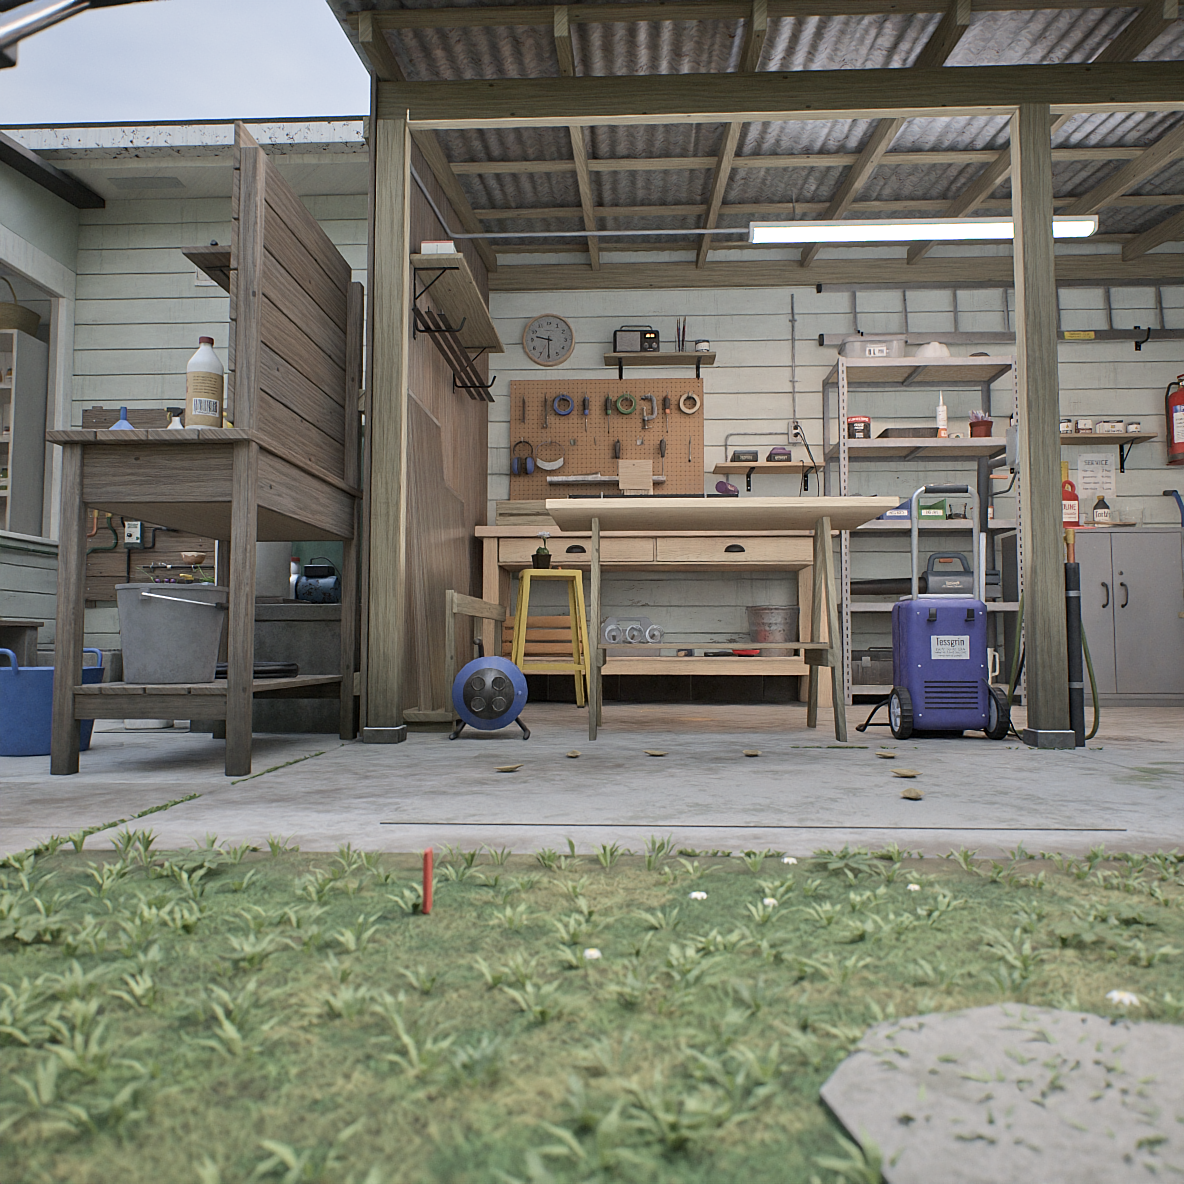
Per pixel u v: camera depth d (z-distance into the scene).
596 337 5.217
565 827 1.531
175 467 2.186
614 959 0.894
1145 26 2.731
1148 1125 0.566
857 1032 0.701
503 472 5.191
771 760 2.396
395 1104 0.611
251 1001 0.766
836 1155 0.551
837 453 5.017
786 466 4.907
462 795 1.836
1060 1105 0.591
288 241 2.520
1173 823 1.567
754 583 5.089
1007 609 4.605
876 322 5.151
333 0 2.724
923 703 2.940
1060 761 2.403
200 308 5.332
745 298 5.193
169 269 5.355
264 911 1.054
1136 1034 0.699
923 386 5.108
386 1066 0.667
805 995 0.770
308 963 0.882
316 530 2.730
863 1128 0.552
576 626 4.400
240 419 2.171
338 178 5.157
